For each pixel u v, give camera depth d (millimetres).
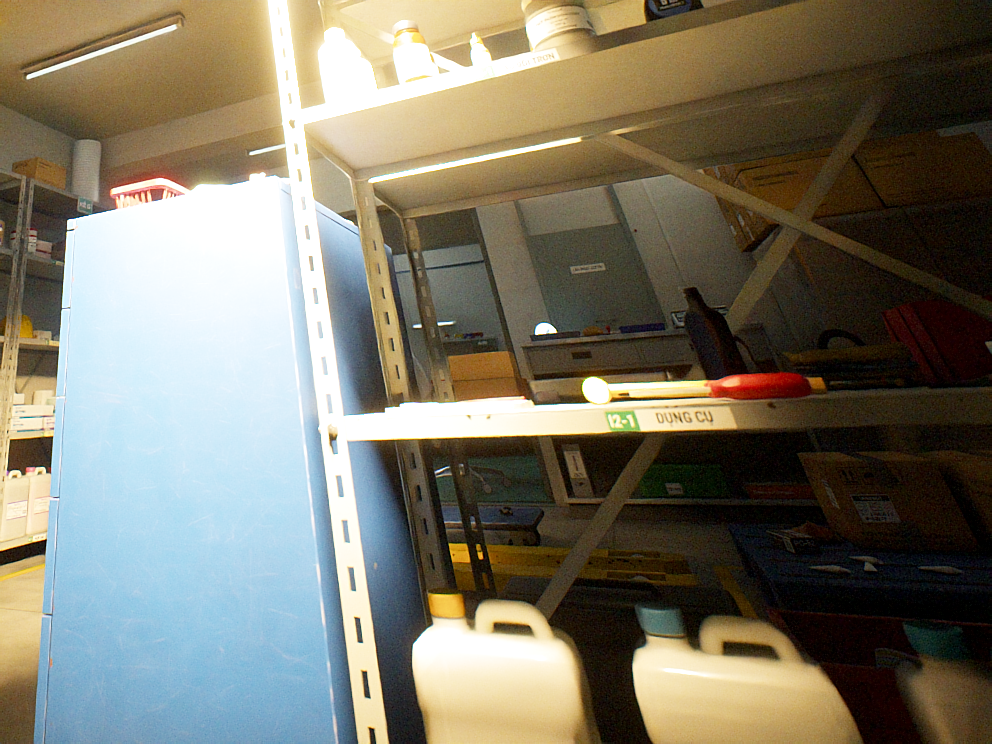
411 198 1724
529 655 748
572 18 1043
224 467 1003
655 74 1112
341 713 827
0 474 3214
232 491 983
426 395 5281
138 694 926
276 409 1003
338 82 1199
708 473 3486
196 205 1238
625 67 1082
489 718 738
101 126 5079
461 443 1531
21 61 4101
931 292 985
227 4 3633
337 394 942
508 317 4674
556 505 4097
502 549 2619
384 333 1323
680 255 4339
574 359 3939
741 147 1477
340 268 1351
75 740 940
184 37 3932
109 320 1222
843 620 1117
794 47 1046
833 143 1423
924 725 624
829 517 2344
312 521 913
